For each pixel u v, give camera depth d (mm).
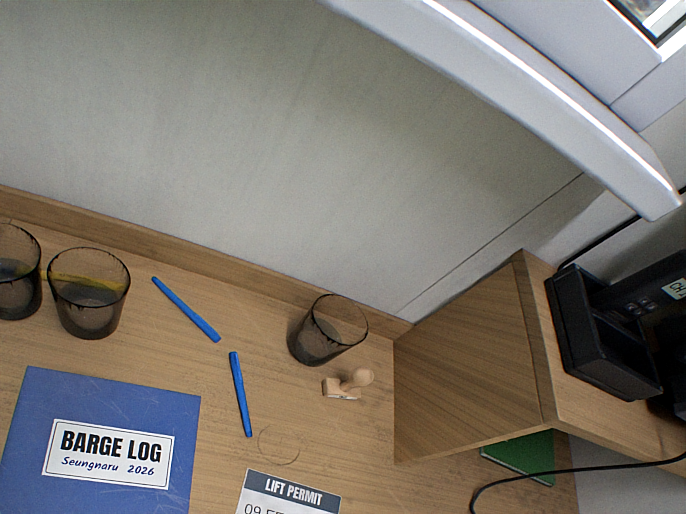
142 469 439
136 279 531
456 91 298
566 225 405
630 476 660
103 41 292
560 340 402
